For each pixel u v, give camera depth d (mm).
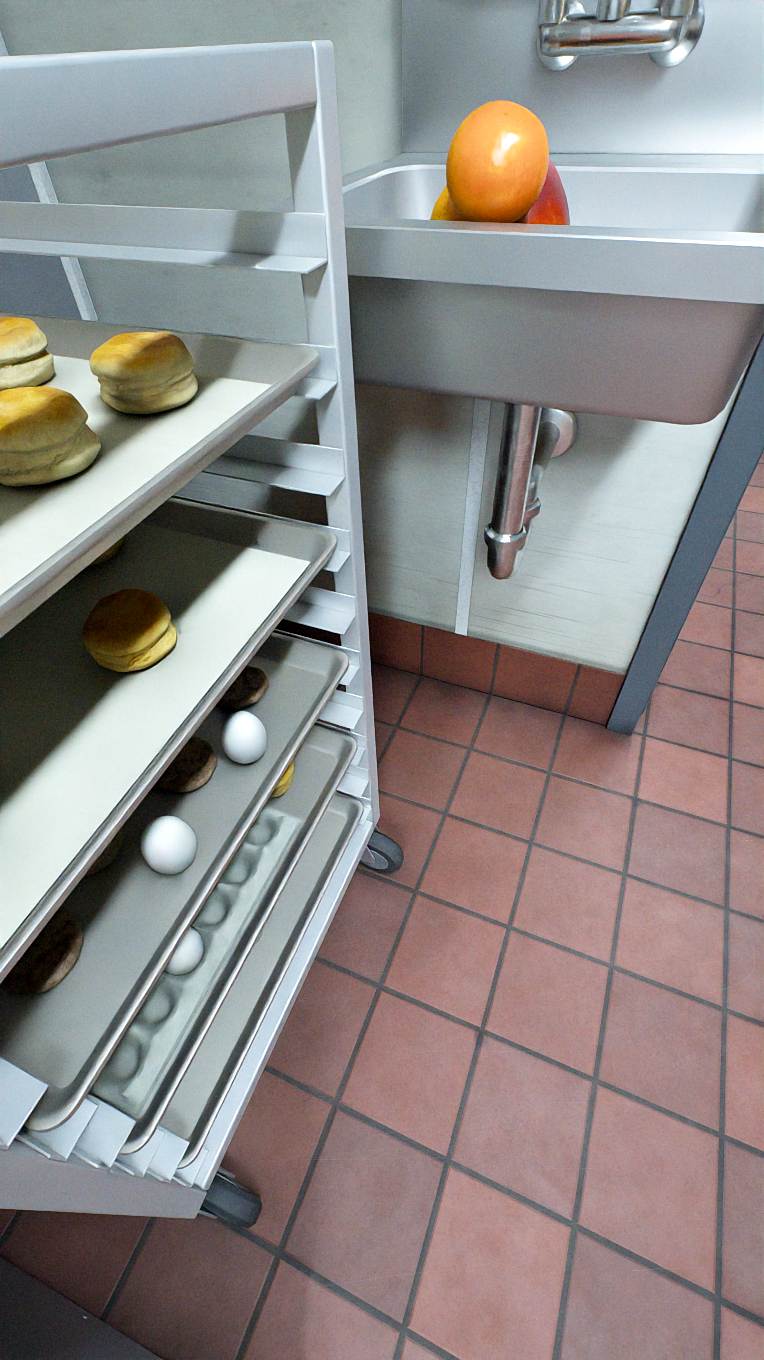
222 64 263
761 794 1095
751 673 1298
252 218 386
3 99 186
